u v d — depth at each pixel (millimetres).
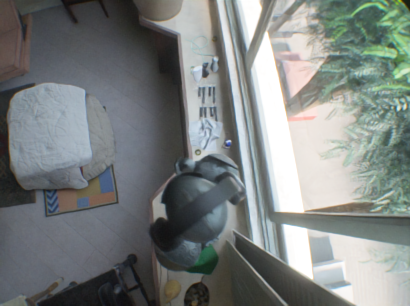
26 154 1429
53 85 1537
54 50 2241
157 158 2013
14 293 1760
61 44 2256
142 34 2273
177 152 2025
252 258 741
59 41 2264
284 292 456
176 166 638
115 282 1376
